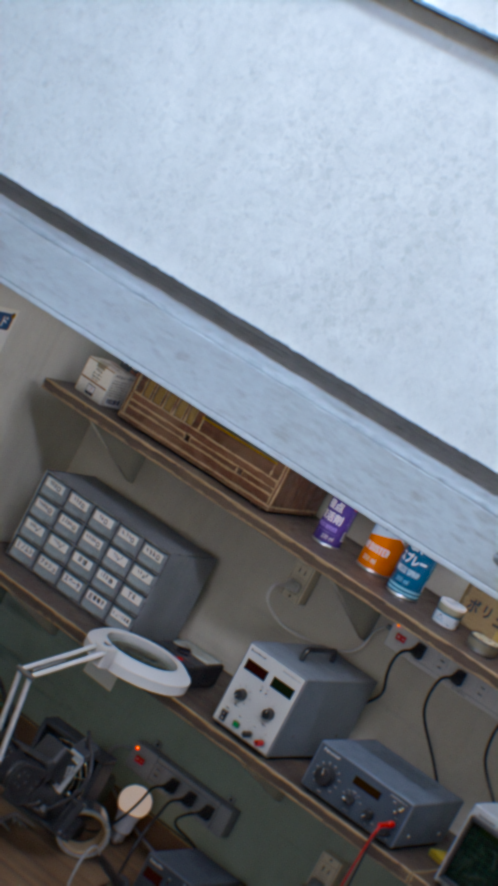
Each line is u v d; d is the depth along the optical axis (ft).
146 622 13.970
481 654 12.640
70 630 13.723
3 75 6.561
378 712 13.721
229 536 14.386
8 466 14.594
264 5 6.124
